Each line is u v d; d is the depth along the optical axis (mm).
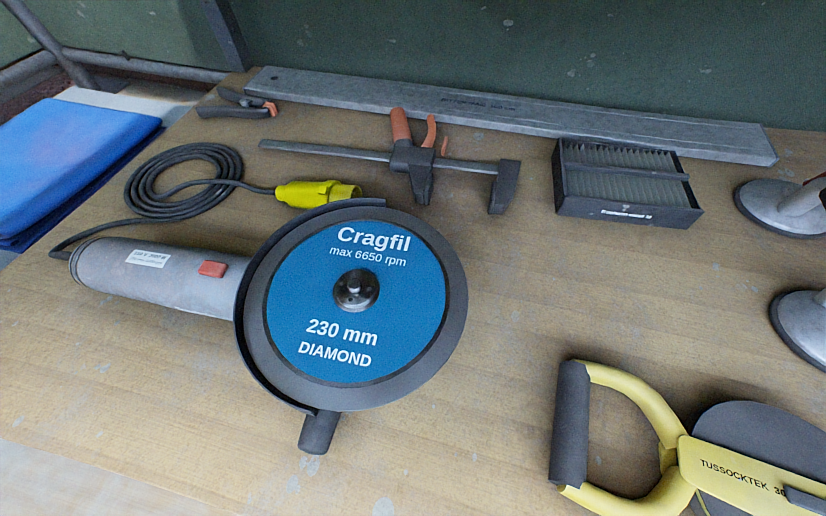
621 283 464
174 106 925
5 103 1118
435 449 355
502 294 458
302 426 335
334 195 506
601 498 305
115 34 948
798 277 465
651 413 353
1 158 766
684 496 306
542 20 661
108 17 913
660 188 520
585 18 642
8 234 619
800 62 624
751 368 398
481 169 566
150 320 446
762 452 328
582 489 309
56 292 473
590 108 669
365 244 389
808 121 690
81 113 853
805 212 488
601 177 531
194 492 339
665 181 526
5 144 787
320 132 670
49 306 461
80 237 521
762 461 324
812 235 496
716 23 606
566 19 650
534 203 551
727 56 638
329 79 750
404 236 394
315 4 748
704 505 317
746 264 478
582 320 435
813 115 681
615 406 376
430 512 326
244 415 378
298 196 523
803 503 298
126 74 1188
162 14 863
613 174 534
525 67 736
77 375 408
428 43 750
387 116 696
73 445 366
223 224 538
